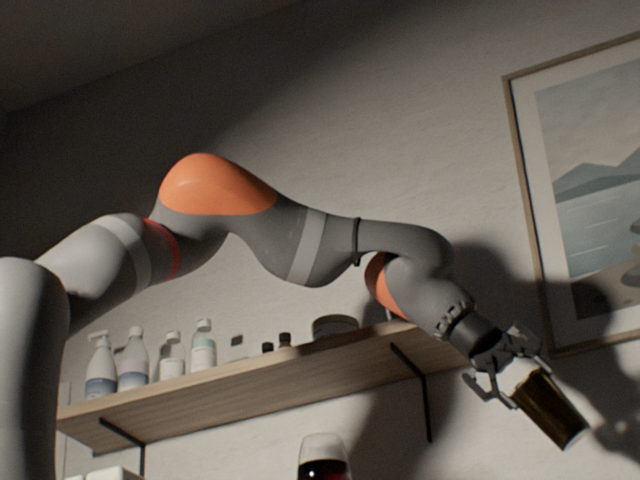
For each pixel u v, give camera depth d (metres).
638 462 1.975
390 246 1.904
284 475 2.287
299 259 1.909
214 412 2.355
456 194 2.420
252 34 2.952
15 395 1.510
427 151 2.510
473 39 2.603
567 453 2.042
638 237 2.168
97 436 2.438
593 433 2.037
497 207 2.358
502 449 2.102
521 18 2.568
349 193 2.555
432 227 2.408
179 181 1.871
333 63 2.769
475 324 1.896
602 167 2.277
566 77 2.421
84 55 3.071
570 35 2.482
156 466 2.440
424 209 2.440
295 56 2.841
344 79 2.727
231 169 1.889
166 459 2.437
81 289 1.736
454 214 2.399
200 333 2.559
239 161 2.757
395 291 1.935
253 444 2.355
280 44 2.886
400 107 2.606
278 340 2.452
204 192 1.864
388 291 1.946
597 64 2.401
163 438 2.463
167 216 1.899
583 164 2.300
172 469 2.418
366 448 2.231
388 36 2.729
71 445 2.576
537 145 2.373
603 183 2.258
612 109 2.331
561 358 2.134
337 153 2.627
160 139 2.922
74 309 1.734
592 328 2.123
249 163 2.739
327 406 2.317
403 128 2.573
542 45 2.504
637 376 2.050
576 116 2.363
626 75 2.354
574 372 2.109
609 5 2.473
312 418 2.320
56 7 2.912
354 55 2.750
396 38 2.714
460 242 2.359
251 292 2.548
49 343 1.562
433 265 1.902
